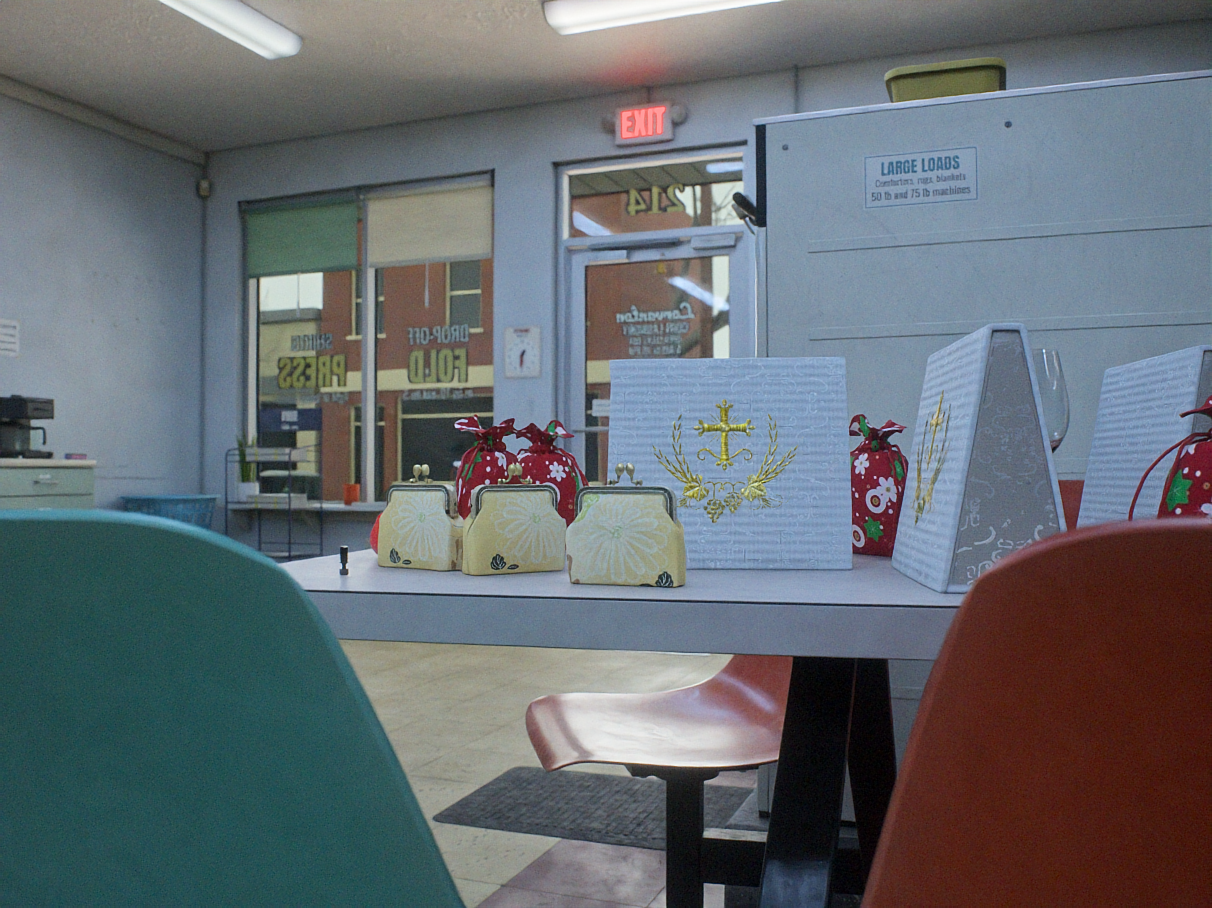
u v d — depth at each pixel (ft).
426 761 10.023
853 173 6.286
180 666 1.500
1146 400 3.329
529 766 9.829
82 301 20.094
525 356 20.275
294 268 22.480
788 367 3.372
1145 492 3.212
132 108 20.294
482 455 3.651
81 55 17.613
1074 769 1.318
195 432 22.931
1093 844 1.323
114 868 1.590
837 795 2.844
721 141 18.942
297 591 1.467
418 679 14.020
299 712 1.517
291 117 20.993
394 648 16.492
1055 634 1.285
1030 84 17.059
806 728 2.982
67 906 1.626
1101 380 5.783
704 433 3.358
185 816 1.553
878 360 6.223
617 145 19.548
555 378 20.297
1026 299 5.929
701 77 18.978
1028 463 2.580
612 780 9.325
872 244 6.233
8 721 1.581
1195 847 1.259
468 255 20.940
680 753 4.824
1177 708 1.235
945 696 1.404
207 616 1.473
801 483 3.294
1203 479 2.504
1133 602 1.220
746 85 18.785
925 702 1.429
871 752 4.031
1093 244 5.803
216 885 1.572
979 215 6.024
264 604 1.467
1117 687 1.264
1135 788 1.281
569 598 2.579
